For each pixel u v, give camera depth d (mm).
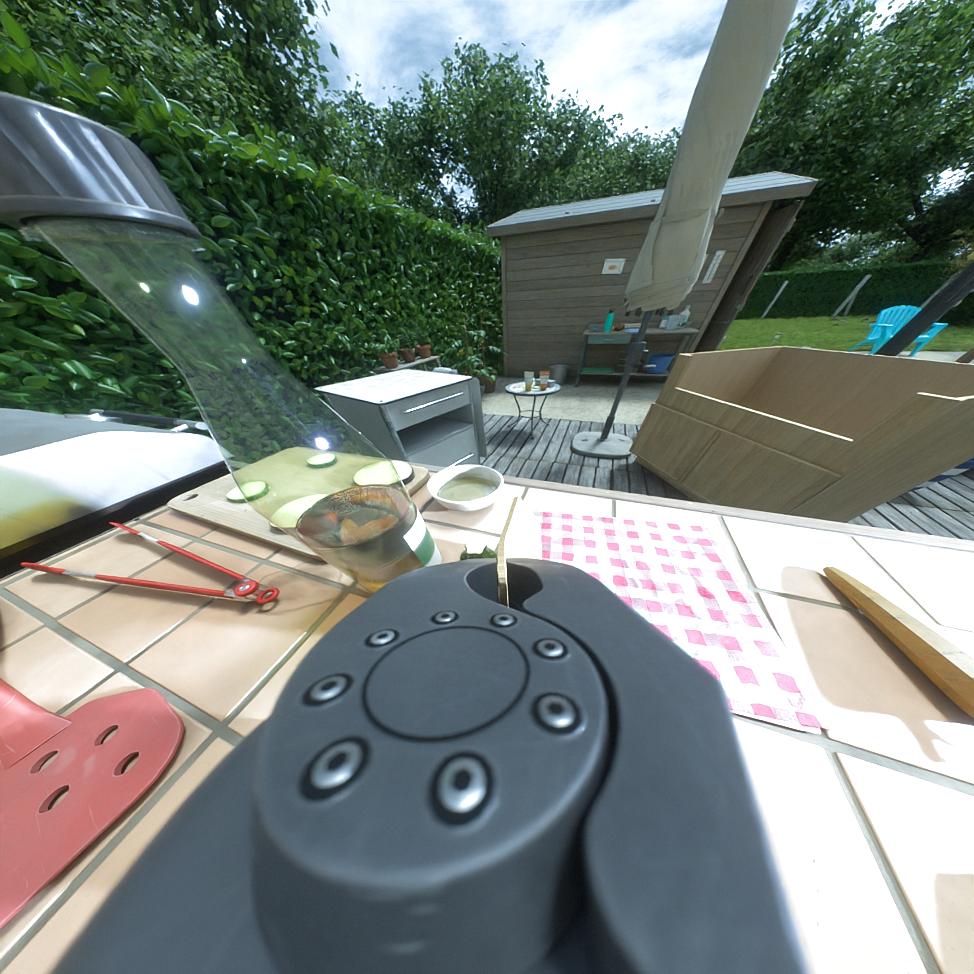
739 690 163
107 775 139
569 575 78
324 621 213
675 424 1377
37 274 956
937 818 122
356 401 895
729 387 1491
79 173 51
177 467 408
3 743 151
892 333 4553
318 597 231
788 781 133
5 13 752
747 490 1107
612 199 3085
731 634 190
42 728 158
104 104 968
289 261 1680
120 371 1157
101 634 212
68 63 898
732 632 191
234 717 165
